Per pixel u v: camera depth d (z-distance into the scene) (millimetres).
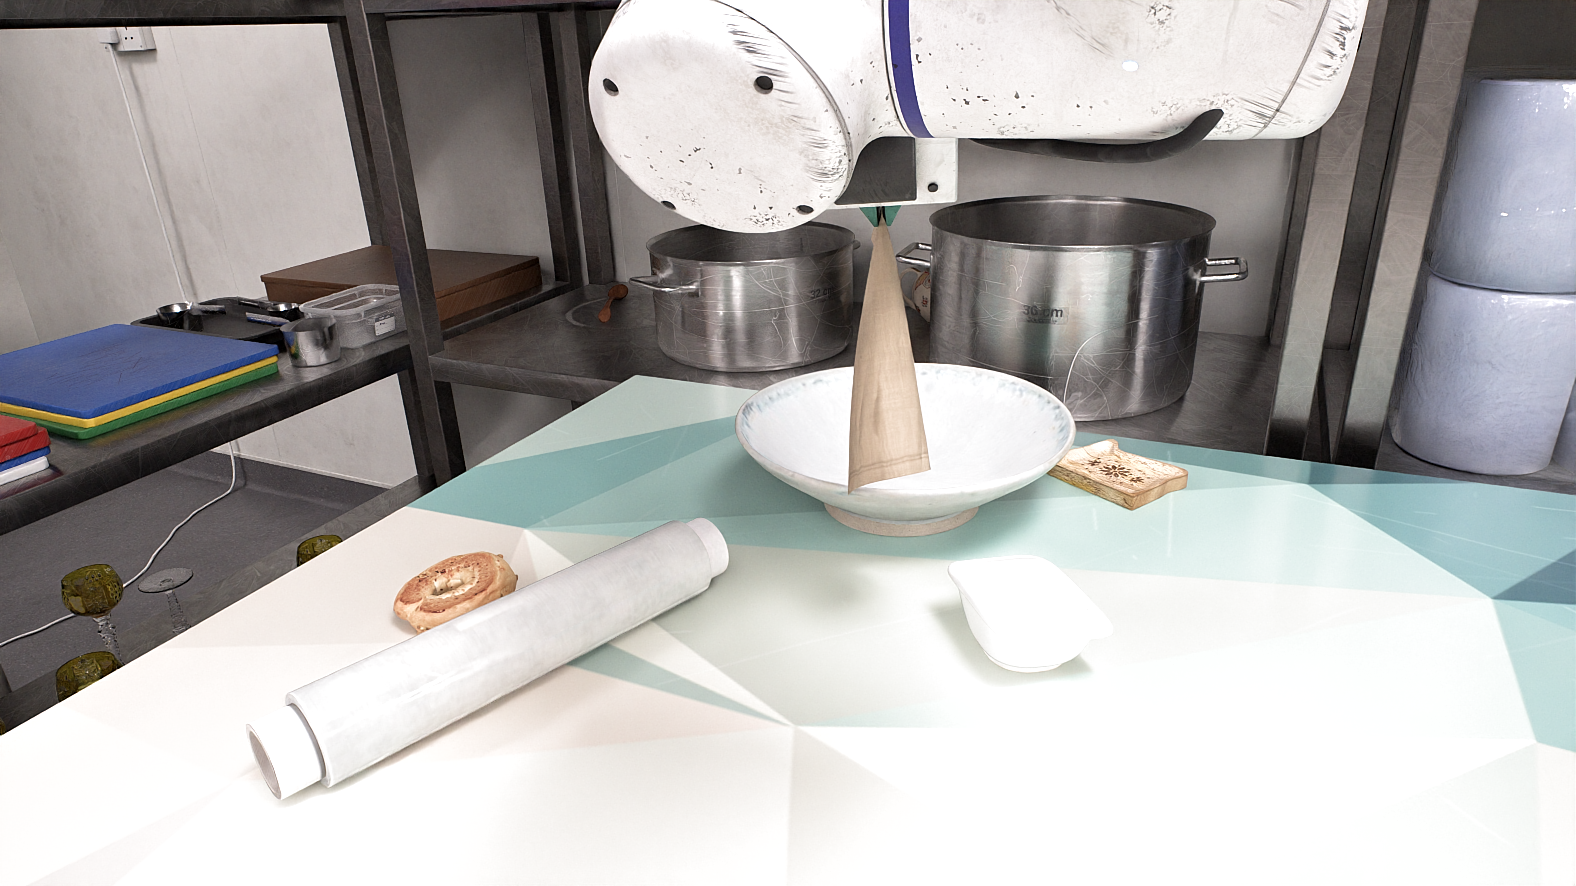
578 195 1985
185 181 2478
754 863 539
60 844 570
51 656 2075
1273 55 291
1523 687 654
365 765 602
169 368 1428
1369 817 554
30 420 1316
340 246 2329
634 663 713
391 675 612
